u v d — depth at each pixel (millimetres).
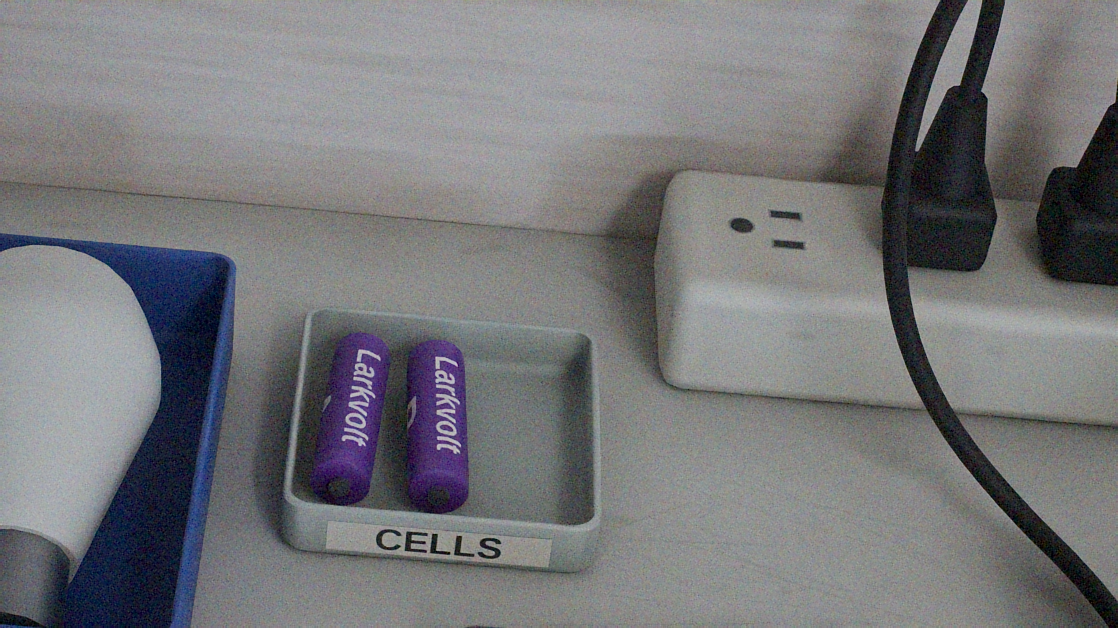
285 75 669
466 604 584
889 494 631
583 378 646
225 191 693
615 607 589
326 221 692
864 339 638
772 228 652
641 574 599
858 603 599
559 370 648
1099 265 641
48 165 687
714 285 632
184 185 692
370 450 599
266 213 691
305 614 576
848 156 685
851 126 679
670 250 649
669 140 682
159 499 596
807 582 603
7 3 655
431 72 669
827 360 643
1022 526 607
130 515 591
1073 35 660
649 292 684
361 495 596
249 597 578
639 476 625
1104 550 624
